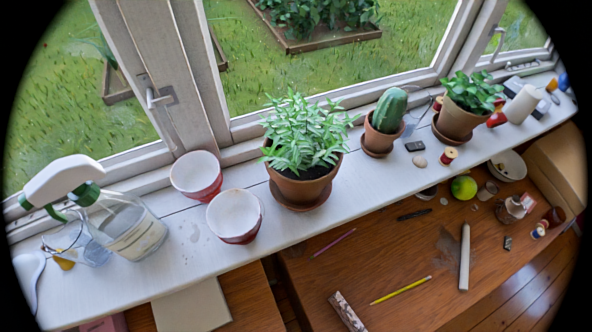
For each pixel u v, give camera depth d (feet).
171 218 1.532
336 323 1.914
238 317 1.752
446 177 1.749
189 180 1.513
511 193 2.564
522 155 2.655
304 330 2.788
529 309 4.043
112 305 1.250
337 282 2.080
